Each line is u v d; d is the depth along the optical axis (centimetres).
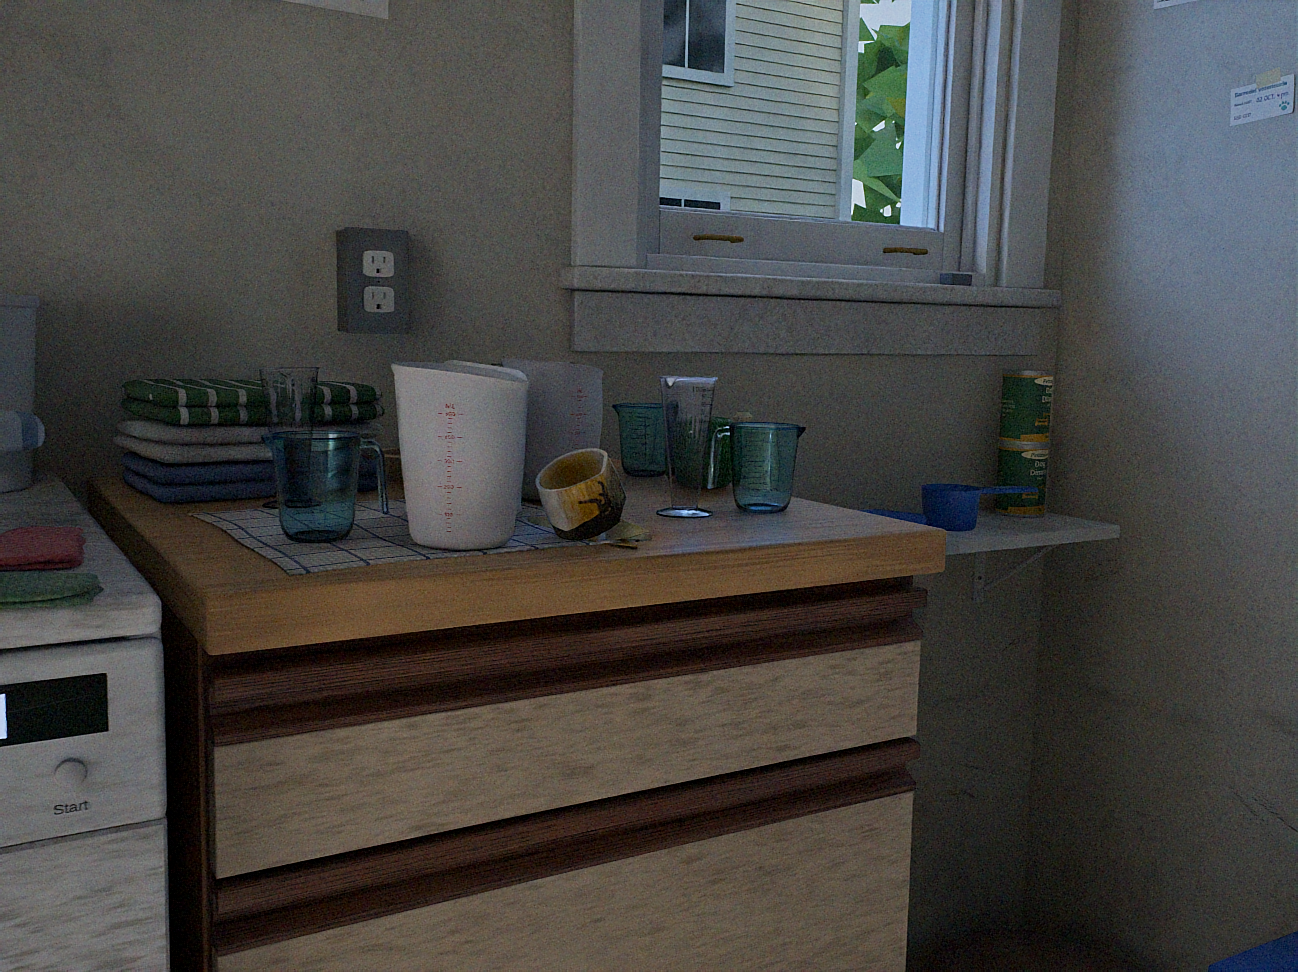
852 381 176.6
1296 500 164.6
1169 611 182.1
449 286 143.2
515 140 145.3
